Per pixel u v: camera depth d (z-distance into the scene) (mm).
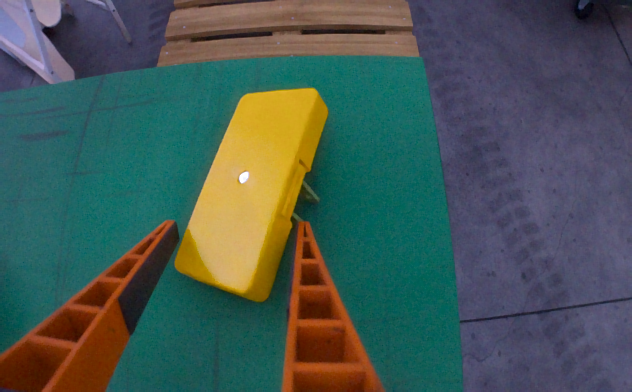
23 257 152
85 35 1265
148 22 1265
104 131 173
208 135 171
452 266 149
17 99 184
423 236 153
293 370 74
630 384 815
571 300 903
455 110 1107
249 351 139
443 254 150
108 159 168
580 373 834
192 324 142
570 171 1036
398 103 175
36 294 146
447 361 136
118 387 133
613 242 954
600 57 1203
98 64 1207
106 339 87
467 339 884
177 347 139
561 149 1062
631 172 1033
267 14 1061
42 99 183
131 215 158
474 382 846
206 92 179
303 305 103
